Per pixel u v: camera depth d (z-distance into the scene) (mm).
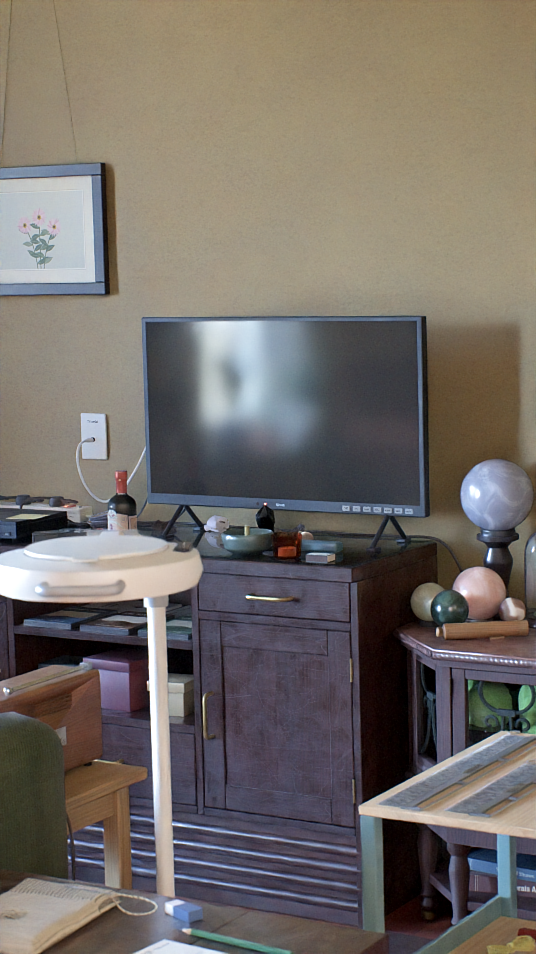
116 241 4977
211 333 4644
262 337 4576
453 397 4557
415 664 4286
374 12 4552
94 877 4701
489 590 4291
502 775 2724
